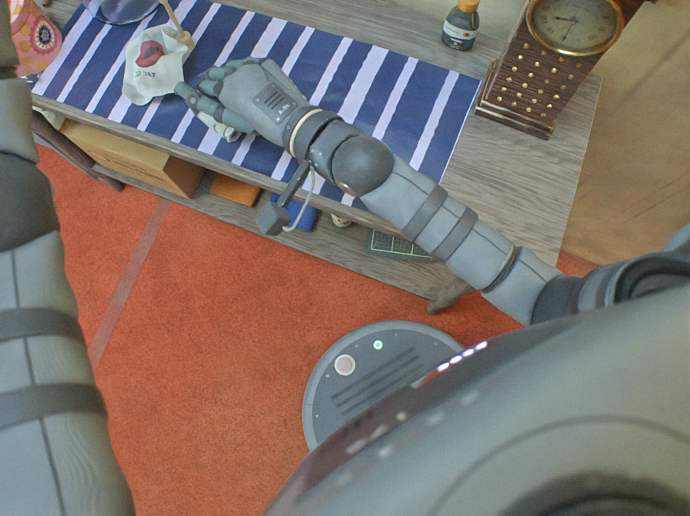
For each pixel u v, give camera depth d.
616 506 0.104
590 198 1.033
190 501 1.222
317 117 0.474
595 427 0.118
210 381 1.304
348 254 1.184
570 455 0.117
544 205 0.601
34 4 0.615
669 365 0.122
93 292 1.371
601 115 0.760
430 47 0.663
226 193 1.225
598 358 0.124
